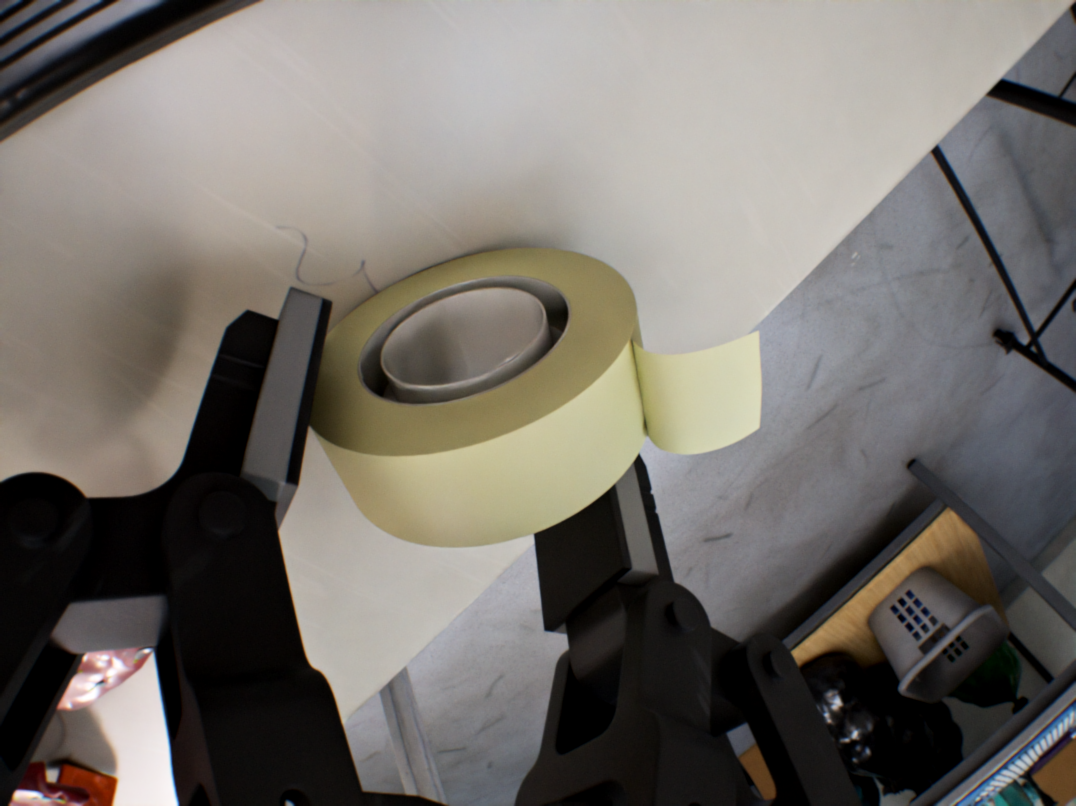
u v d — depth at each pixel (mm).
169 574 58
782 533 1919
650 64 117
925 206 1388
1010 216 1521
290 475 74
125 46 63
